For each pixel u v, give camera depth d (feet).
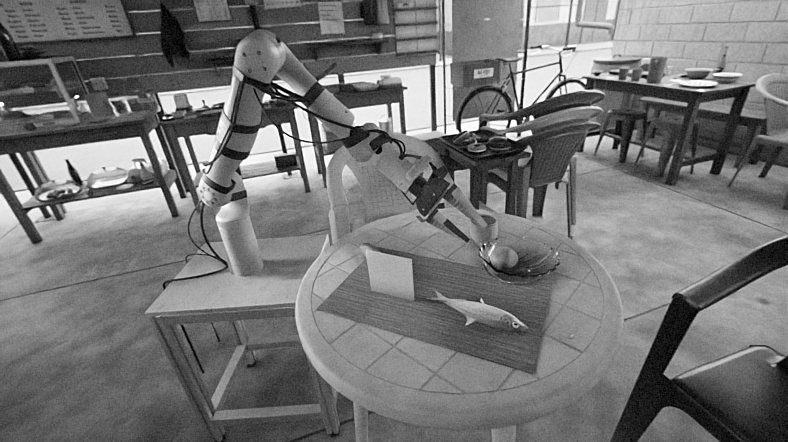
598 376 2.325
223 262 3.962
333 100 3.024
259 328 6.144
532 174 6.815
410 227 4.012
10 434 4.724
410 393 2.216
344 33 11.286
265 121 9.953
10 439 4.664
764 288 6.252
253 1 9.954
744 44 10.914
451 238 3.758
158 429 4.661
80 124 8.802
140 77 10.059
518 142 5.861
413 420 2.164
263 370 5.375
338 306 2.935
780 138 8.722
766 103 8.811
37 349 6.029
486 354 2.428
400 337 2.616
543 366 2.328
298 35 10.907
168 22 9.609
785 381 3.213
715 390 3.137
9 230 10.075
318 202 10.461
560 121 6.156
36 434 4.702
